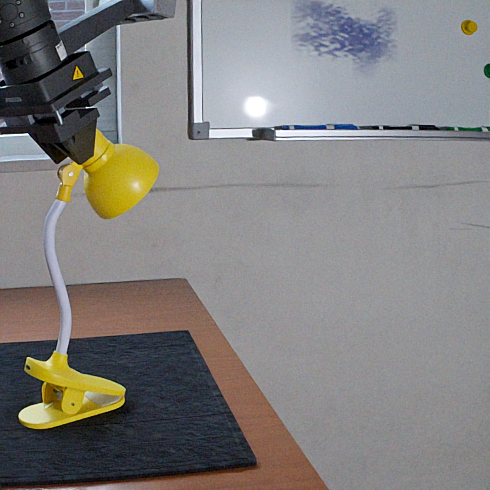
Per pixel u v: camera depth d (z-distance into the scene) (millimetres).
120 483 503
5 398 645
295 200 1178
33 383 686
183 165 1123
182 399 653
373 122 1168
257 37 1094
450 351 1313
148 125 1097
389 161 1204
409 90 1172
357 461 1315
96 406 620
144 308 971
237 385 697
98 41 1156
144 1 573
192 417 613
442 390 1328
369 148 1190
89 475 506
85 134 548
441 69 1178
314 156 1170
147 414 619
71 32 547
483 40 1186
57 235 1098
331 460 1300
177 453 545
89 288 1081
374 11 1129
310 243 1200
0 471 503
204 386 684
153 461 531
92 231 1110
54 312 951
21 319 917
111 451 546
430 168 1225
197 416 615
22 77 517
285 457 545
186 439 570
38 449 544
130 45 1065
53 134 518
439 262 1267
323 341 1243
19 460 524
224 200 1150
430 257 1260
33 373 580
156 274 1148
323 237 1203
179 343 813
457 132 1131
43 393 622
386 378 1290
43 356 765
